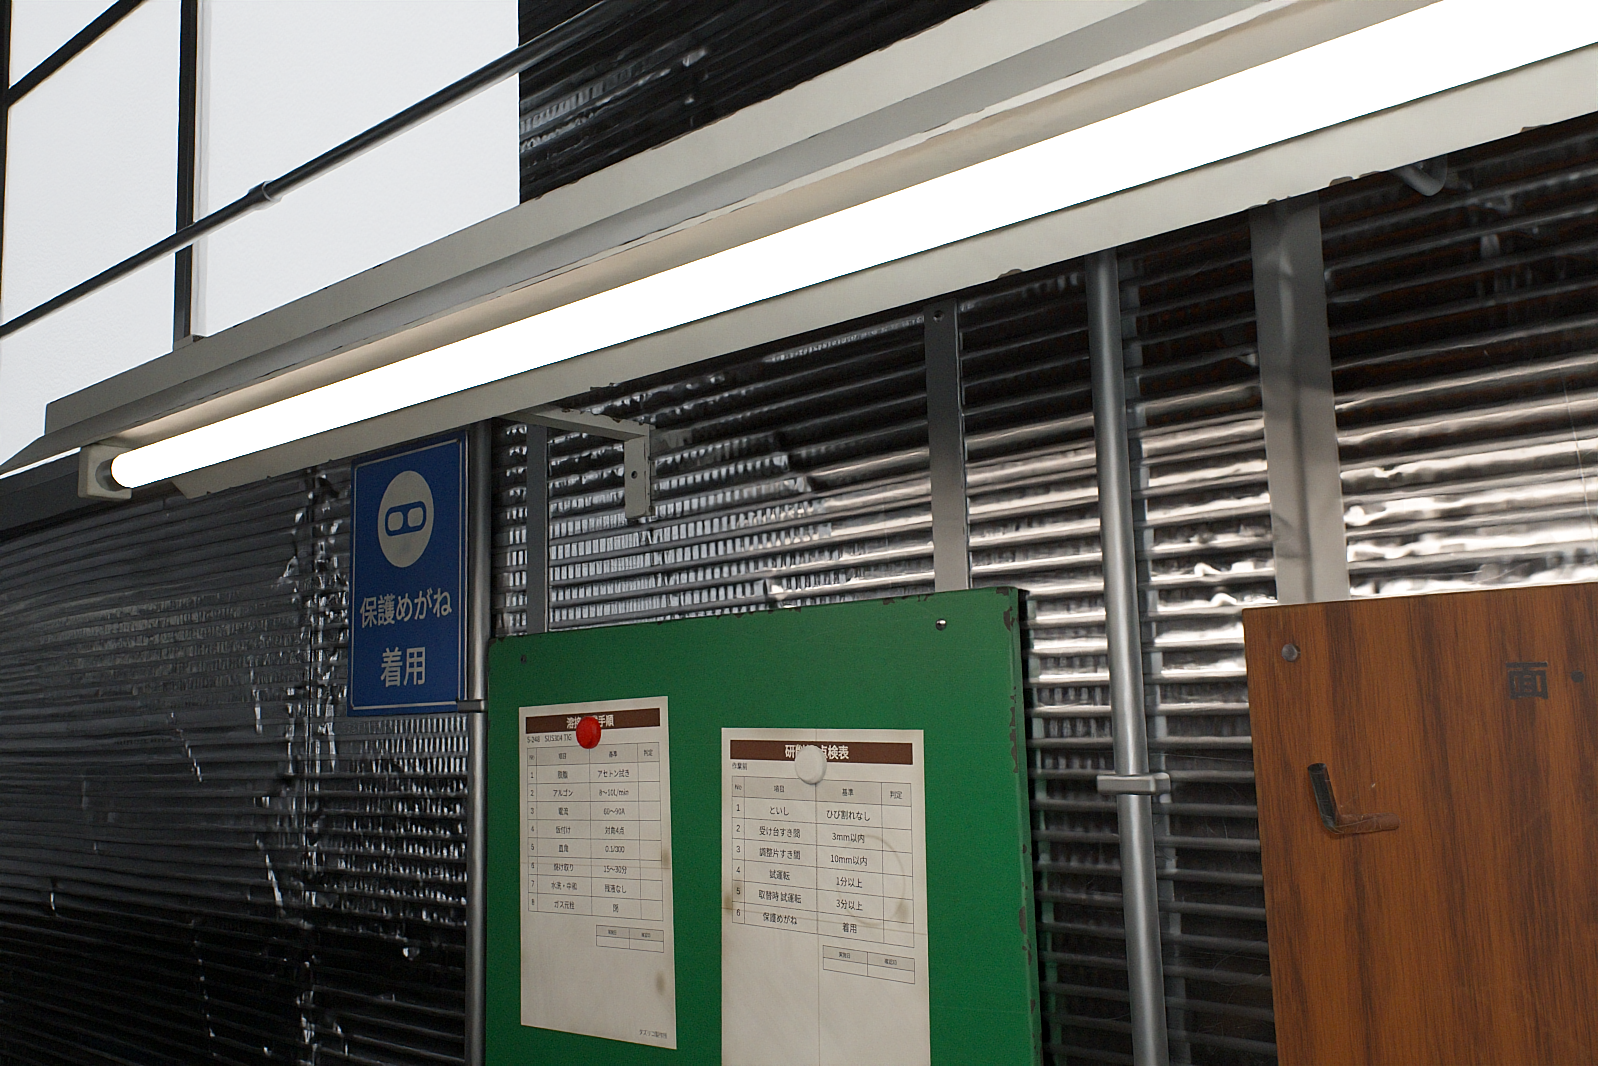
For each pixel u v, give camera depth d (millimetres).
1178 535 954
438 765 1506
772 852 1150
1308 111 484
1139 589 970
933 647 1060
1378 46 464
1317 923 853
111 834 2018
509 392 903
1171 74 533
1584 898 762
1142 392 982
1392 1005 821
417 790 1528
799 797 1136
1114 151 528
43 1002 2115
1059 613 1011
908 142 510
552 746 1351
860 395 1154
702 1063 1183
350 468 1677
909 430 1117
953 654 1047
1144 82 539
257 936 1724
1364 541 872
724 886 1183
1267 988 889
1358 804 843
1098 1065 961
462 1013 1439
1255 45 512
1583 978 759
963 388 1085
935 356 1101
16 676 2301
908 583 1104
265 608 1784
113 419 990
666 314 696
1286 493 907
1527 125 516
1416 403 858
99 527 2139
